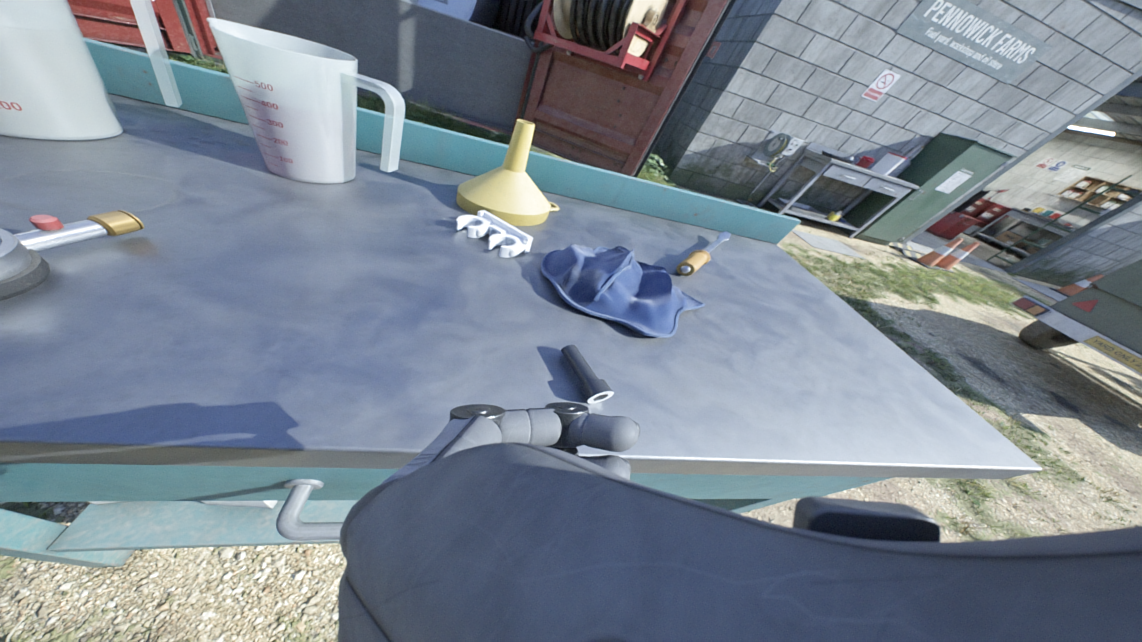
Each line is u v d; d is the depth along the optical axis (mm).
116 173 294
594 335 293
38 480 212
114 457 159
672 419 243
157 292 213
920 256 4620
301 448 167
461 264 324
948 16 3065
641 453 214
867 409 314
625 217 549
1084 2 3054
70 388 160
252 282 239
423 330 246
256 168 363
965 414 353
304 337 215
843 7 2980
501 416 108
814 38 3134
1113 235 5057
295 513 230
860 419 300
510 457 51
